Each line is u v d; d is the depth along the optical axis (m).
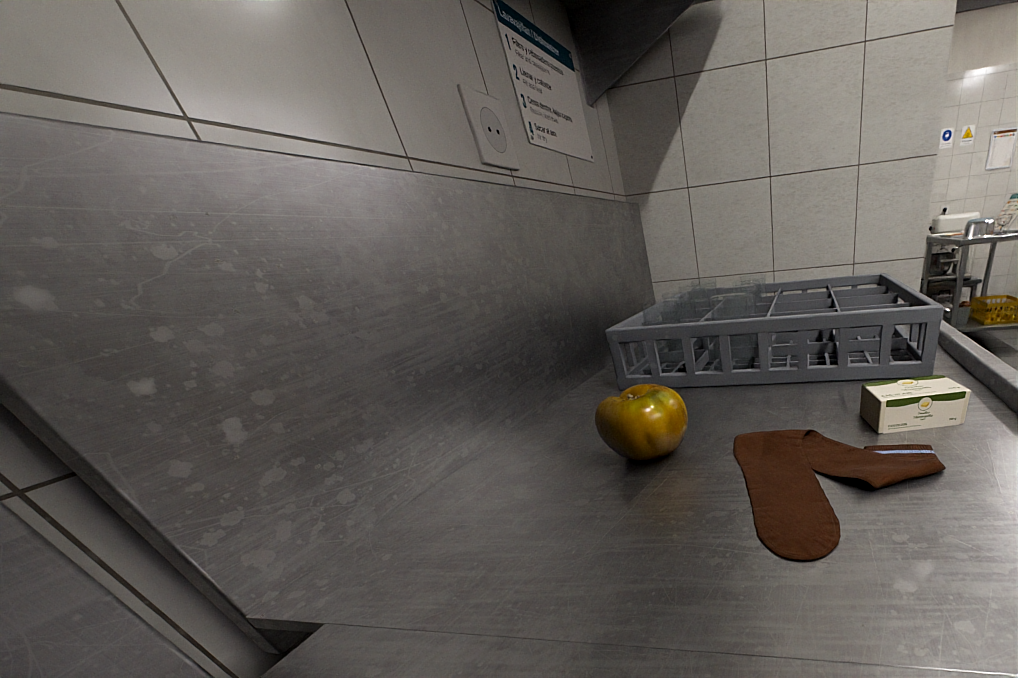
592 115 0.878
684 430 0.452
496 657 0.254
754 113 0.916
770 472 0.413
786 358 0.745
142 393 0.259
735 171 0.976
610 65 0.828
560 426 0.585
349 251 0.377
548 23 0.729
